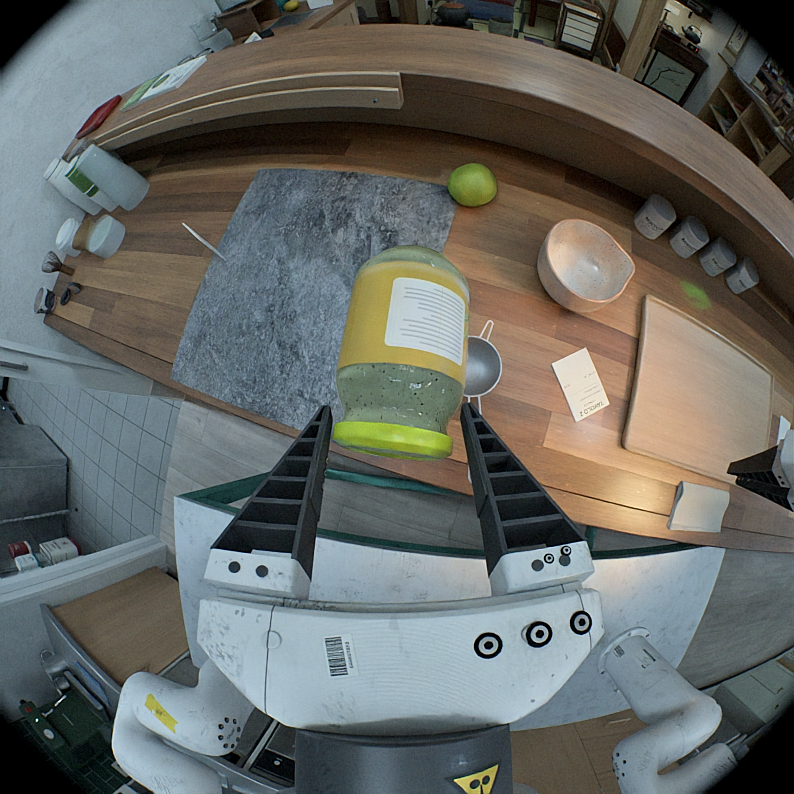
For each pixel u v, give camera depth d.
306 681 0.064
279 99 0.315
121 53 0.327
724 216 0.317
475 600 0.092
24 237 0.409
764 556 0.959
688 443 0.372
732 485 0.353
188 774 0.122
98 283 0.541
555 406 0.411
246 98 0.311
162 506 1.435
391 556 0.466
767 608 0.857
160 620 0.962
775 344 0.352
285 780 0.446
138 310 0.509
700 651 0.963
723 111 0.719
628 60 0.667
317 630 0.077
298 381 0.452
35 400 1.704
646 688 0.249
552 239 0.389
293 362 0.455
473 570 0.450
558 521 0.109
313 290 0.462
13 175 0.268
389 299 0.153
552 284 0.371
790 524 0.301
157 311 0.501
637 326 0.404
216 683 0.263
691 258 0.397
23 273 0.452
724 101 0.658
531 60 0.249
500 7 1.026
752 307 0.369
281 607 0.082
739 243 0.340
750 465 0.168
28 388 1.743
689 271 0.396
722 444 0.360
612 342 0.408
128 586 1.041
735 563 1.015
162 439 1.464
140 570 1.198
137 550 1.220
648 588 0.403
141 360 0.496
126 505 1.469
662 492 0.377
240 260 0.484
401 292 0.153
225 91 0.302
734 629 0.920
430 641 0.074
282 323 0.463
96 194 0.483
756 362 0.351
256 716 0.706
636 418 0.389
